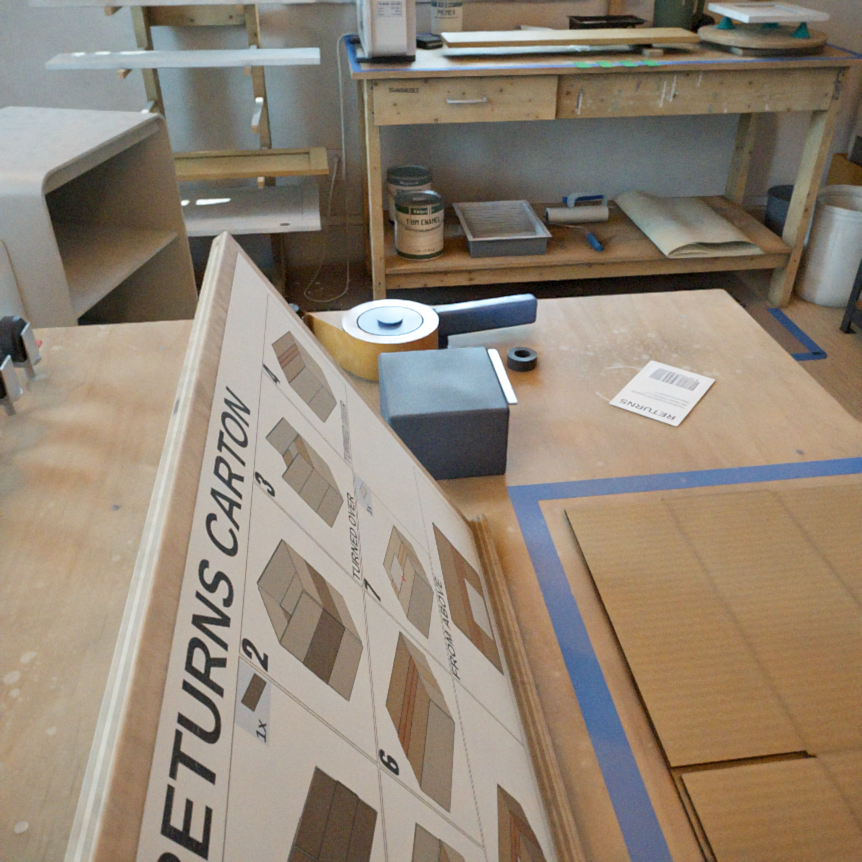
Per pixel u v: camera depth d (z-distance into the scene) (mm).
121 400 885
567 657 596
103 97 2925
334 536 421
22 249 1568
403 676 405
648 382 915
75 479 770
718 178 3402
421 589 497
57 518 724
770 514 717
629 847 480
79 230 2061
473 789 408
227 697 270
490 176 3270
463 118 2487
